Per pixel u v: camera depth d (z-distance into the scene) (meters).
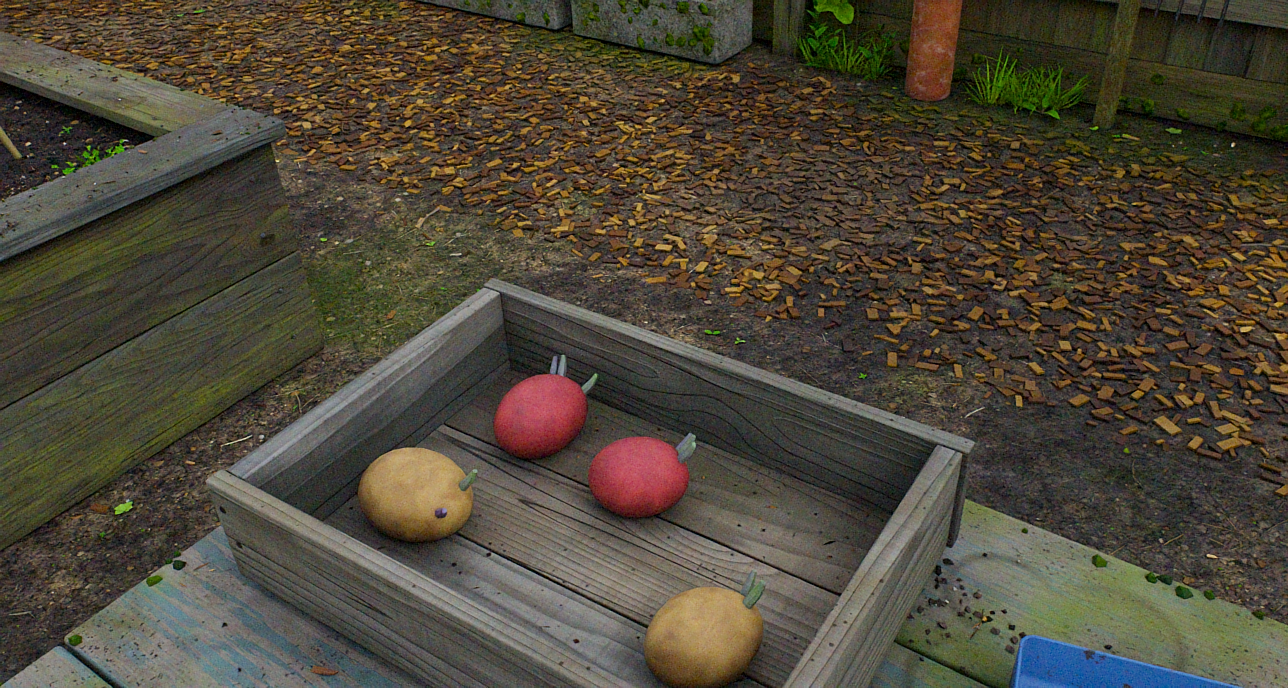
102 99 1.912
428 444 0.599
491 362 0.639
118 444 1.764
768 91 3.101
